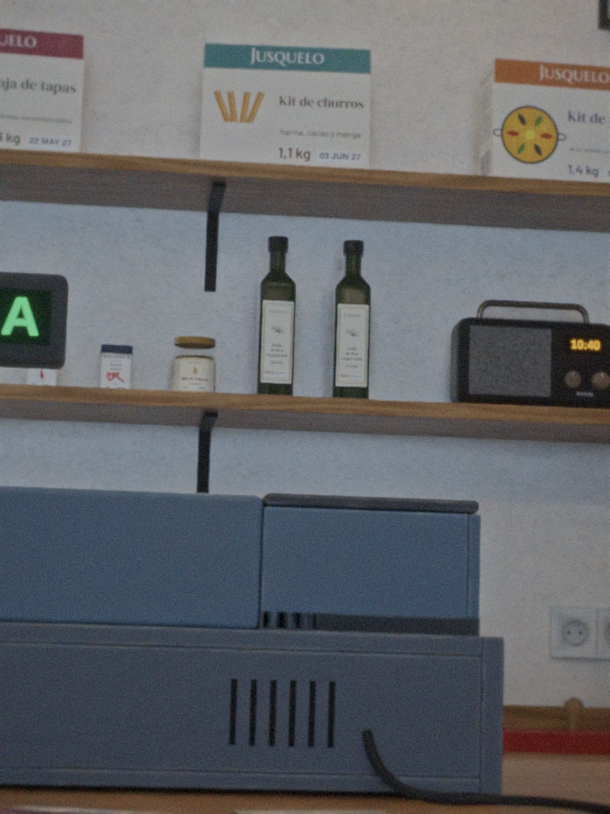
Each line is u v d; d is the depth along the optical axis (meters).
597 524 3.017
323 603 1.145
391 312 3.027
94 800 1.034
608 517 3.020
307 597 1.144
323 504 1.154
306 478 2.976
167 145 3.024
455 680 1.117
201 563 1.140
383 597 1.149
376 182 2.805
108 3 3.045
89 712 1.092
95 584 1.131
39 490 1.136
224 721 1.099
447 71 3.092
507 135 2.898
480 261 3.054
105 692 1.094
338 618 1.145
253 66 2.878
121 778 1.088
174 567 1.138
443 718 1.113
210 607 1.137
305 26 3.076
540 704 2.968
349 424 2.876
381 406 2.760
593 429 2.848
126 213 3.001
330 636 1.113
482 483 3.005
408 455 2.998
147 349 2.976
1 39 2.837
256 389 2.836
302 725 1.104
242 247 3.014
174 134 3.027
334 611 1.145
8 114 2.823
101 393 2.718
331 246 3.031
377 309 3.025
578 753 2.647
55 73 2.844
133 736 1.092
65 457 2.939
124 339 2.974
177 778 1.092
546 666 2.977
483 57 3.102
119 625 1.102
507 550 2.995
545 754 2.610
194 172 2.777
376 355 3.015
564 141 2.910
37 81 2.837
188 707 1.098
